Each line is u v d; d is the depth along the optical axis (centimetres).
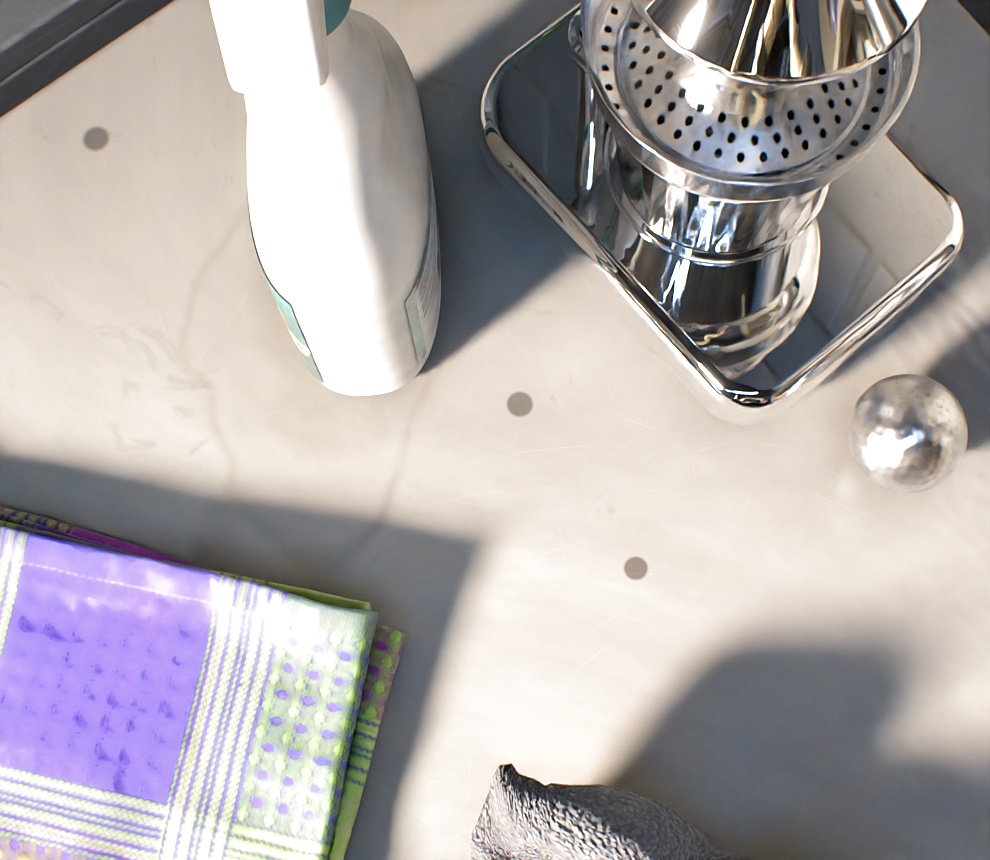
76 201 63.1
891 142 59.2
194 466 60.3
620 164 56.9
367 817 56.9
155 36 64.9
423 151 52.6
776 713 57.6
